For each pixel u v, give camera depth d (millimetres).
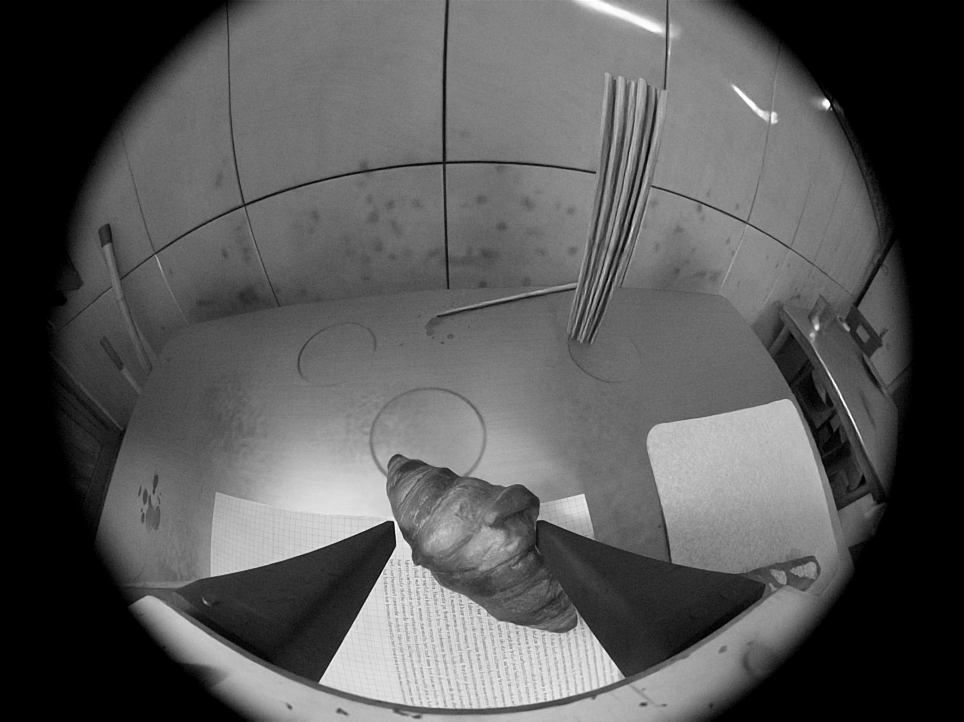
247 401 213
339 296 354
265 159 198
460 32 139
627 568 66
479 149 245
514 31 140
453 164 255
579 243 337
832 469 341
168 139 101
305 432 200
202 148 145
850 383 224
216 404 205
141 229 162
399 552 146
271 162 204
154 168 115
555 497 176
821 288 413
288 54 109
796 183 204
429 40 143
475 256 340
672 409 223
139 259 192
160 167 121
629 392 237
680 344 282
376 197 269
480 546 110
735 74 108
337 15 90
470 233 317
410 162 246
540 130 231
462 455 197
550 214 306
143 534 74
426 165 253
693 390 237
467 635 108
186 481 140
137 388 331
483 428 213
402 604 121
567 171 267
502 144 242
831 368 260
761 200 259
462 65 171
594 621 55
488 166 260
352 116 195
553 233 325
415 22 122
